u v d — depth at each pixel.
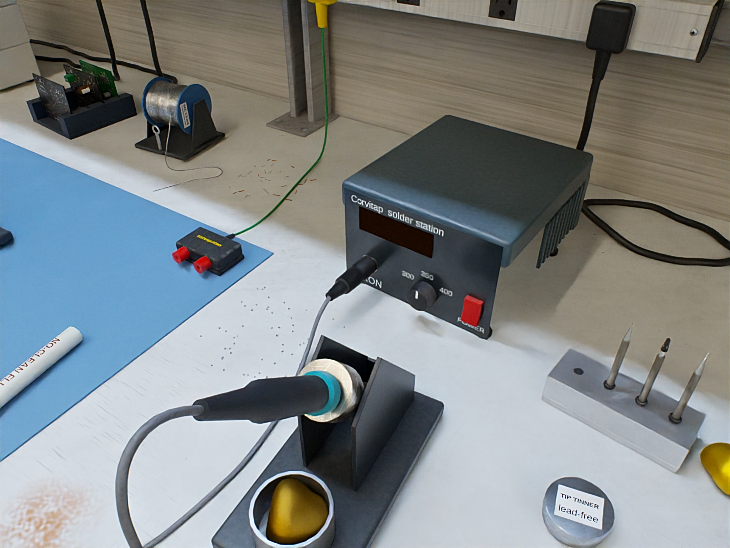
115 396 0.432
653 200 0.649
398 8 0.594
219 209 0.636
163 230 0.601
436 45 0.697
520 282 0.534
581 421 0.410
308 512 0.320
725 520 0.352
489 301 0.439
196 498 0.367
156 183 0.682
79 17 1.054
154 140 0.752
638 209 0.631
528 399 0.427
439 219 0.429
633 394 0.397
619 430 0.391
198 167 0.712
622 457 0.388
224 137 0.778
